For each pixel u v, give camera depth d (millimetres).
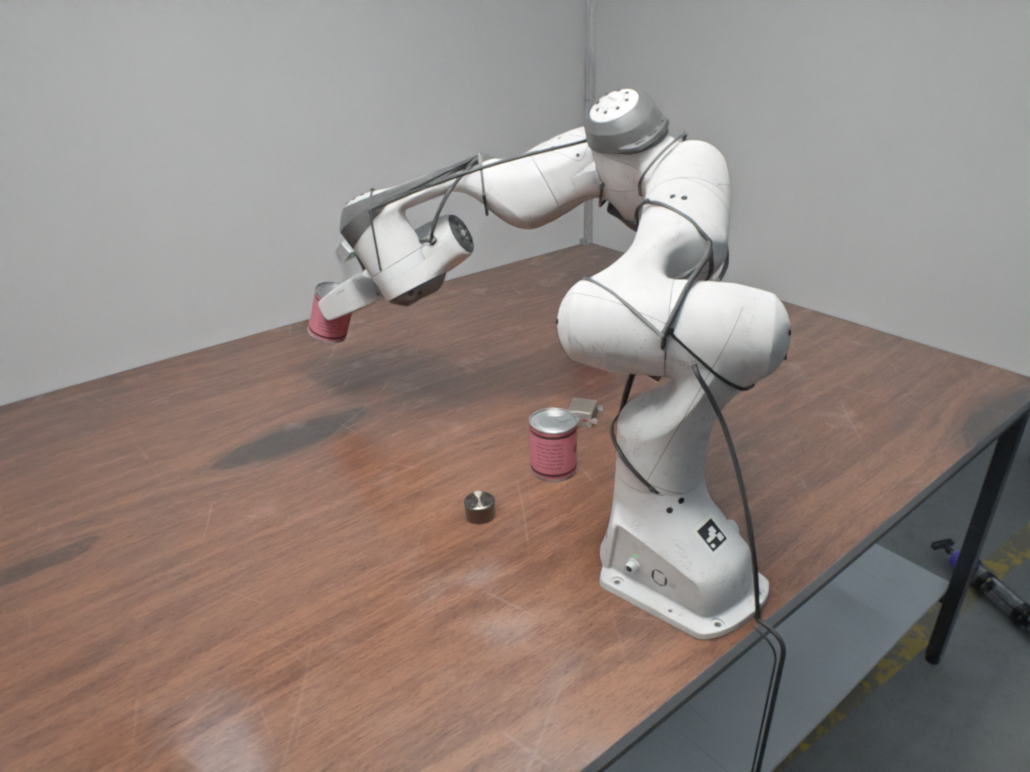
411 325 1693
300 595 908
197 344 1603
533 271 2015
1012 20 1205
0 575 956
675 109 1831
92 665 815
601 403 1327
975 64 1271
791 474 1106
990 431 1195
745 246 1794
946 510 2199
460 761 697
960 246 1390
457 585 916
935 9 1293
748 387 782
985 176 1316
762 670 1422
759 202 1721
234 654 825
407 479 1130
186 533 1026
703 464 848
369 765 696
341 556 972
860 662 1429
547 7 1860
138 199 1424
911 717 1563
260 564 962
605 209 2150
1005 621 1794
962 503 2227
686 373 763
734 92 1681
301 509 1069
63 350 1435
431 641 834
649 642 822
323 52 1548
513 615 866
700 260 788
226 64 1437
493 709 749
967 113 1307
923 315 1491
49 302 1389
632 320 755
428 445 1217
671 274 831
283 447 1227
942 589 1598
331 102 1598
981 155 1310
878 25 1381
